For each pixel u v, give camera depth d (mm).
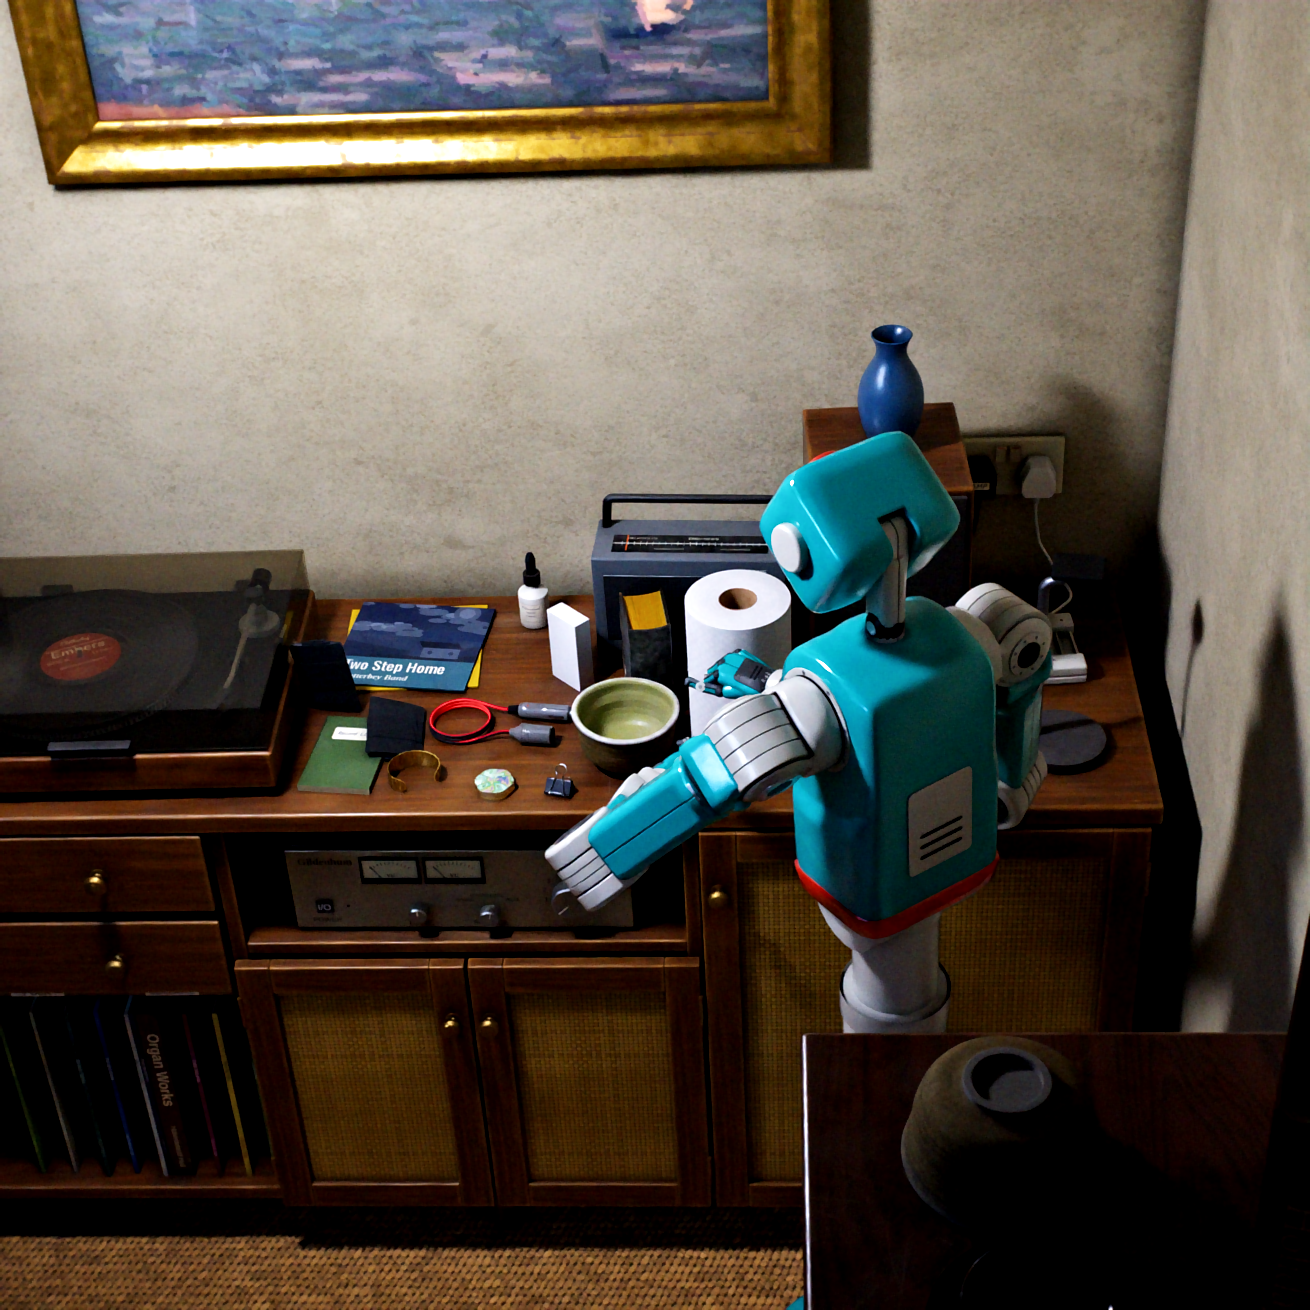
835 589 2065
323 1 2598
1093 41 2599
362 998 2880
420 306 2838
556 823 2690
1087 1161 1397
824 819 2206
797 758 2097
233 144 2693
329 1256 3164
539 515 3010
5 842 2748
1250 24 2327
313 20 2612
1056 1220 1394
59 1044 3083
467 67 2636
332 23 2613
